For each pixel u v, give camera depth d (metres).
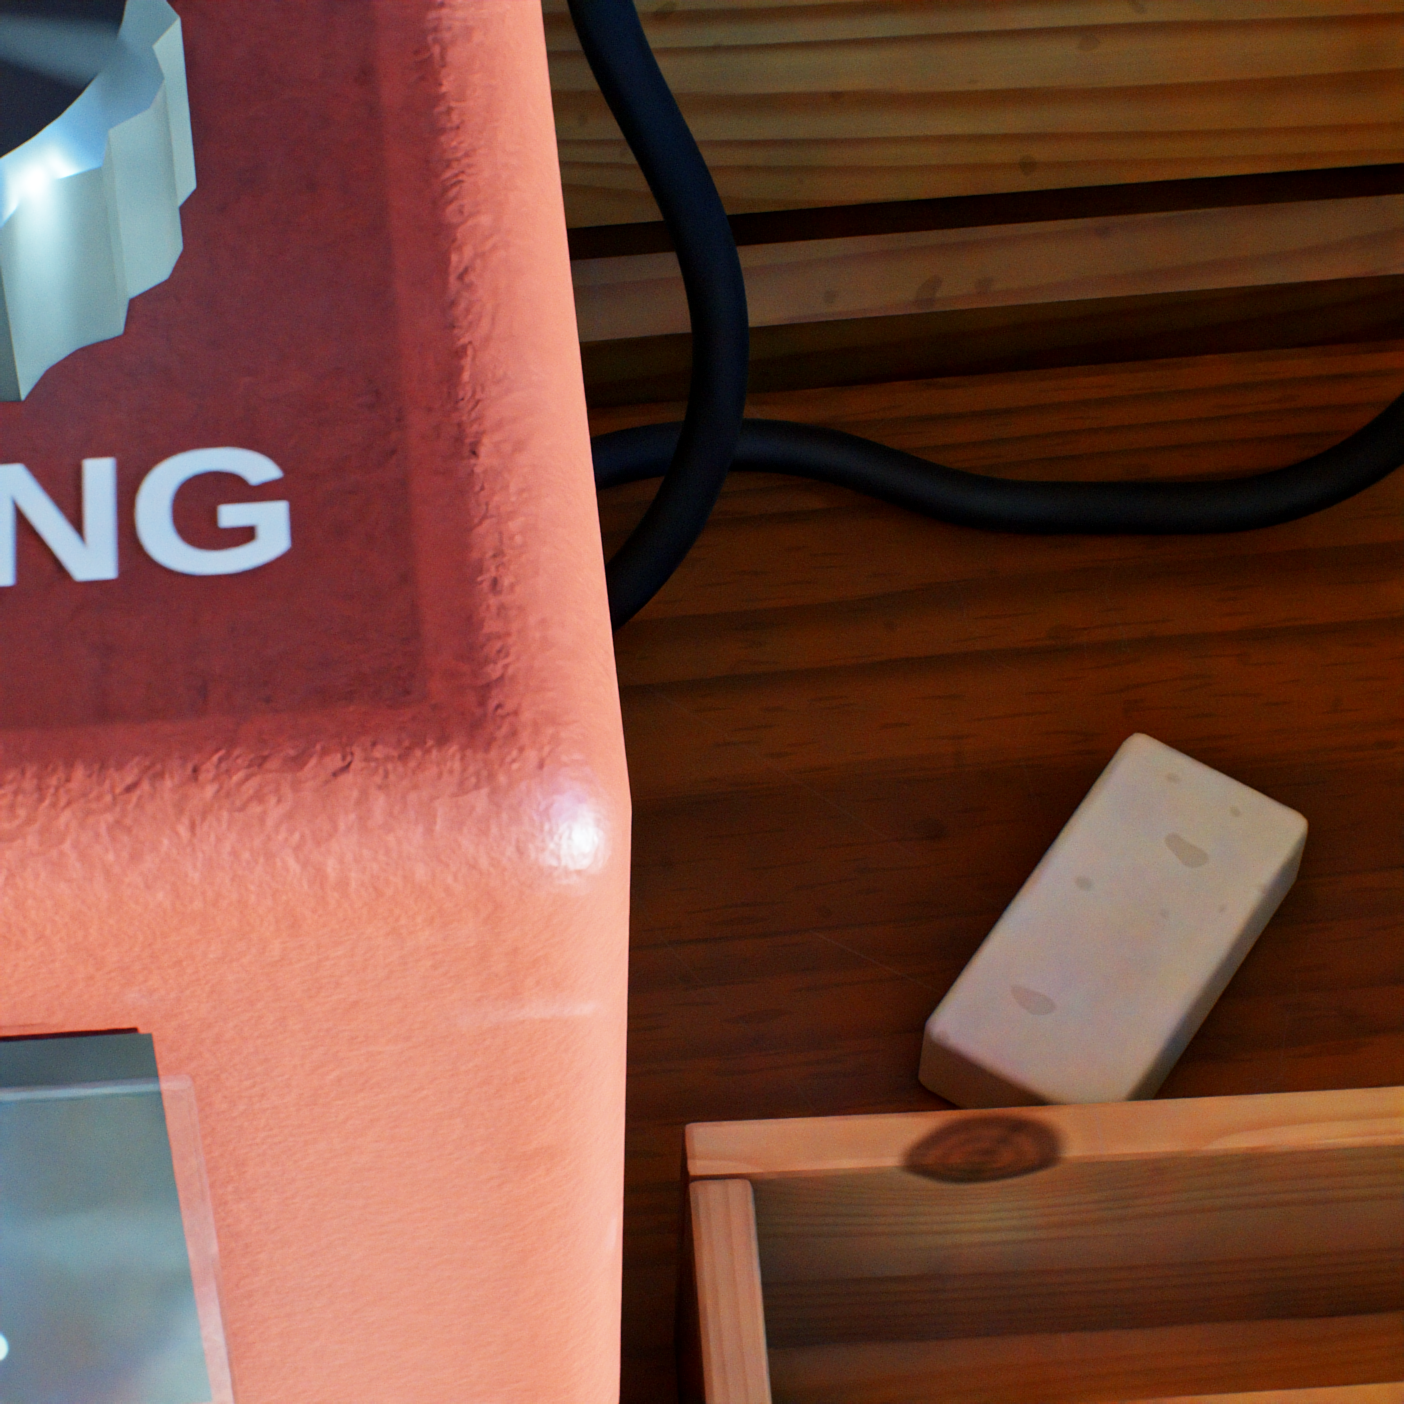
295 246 0.221
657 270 0.490
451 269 0.220
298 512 0.210
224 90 0.228
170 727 0.202
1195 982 0.412
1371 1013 0.424
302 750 0.201
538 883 0.202
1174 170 0.479
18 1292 0.228
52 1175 0.218
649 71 0.388
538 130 0.230
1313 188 0.499
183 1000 0.206
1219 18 0.460
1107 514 0.456
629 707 0.445
